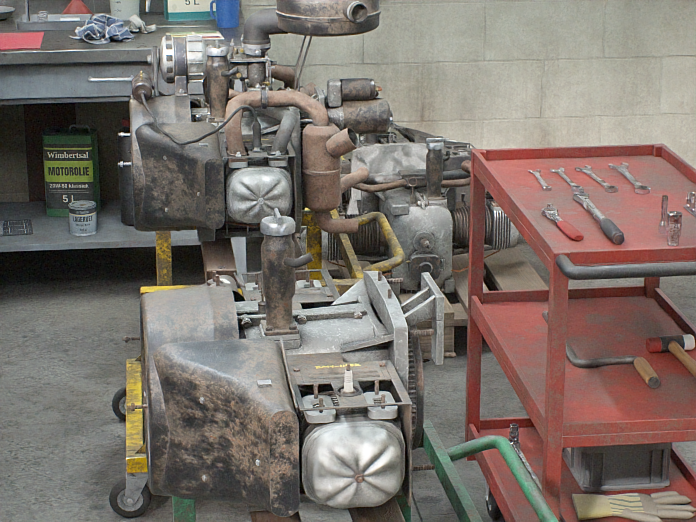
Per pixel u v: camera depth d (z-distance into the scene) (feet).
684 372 11.553
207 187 12.520
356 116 13.190
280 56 19.752
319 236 14.822
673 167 12.410
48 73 17.117
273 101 12.825
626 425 10.547
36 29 18.085
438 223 16.809
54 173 18.656
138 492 13.195
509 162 12.564
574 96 20.317
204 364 8.215
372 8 13.000
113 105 19.693
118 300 18.321
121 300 18.320
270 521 8.673
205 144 12.654
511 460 9.586
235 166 12.525
